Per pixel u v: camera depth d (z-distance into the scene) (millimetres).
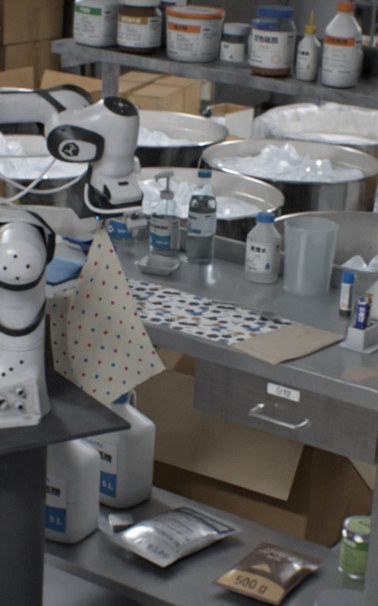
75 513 3449
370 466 3708
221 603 3262
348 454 2907
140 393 3894
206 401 3073
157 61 3255
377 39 8013
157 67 3258
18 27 8855
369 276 3318
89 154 2910
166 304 3202
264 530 3596
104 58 3333
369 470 3695
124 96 7598
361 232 4844
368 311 2997
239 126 8315
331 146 5734
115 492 3639
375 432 2861
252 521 3638
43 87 7580
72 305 3119
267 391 2980
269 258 3357
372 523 2908
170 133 6171
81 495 3448
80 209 2994
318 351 2984
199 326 3082
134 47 3296
